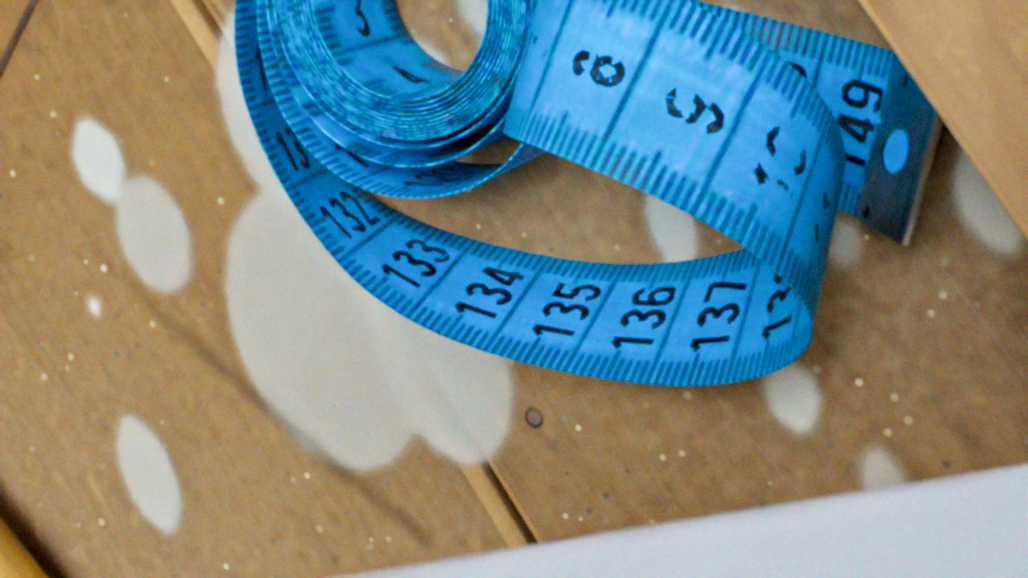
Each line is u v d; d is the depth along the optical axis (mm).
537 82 171
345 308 233
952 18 142
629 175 162
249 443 247
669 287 204
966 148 144
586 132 165
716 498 215
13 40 247
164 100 238
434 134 199
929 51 143
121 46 239
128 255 248
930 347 197
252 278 239
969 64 142
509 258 217
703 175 163
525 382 223
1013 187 143
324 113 208
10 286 260
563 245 215
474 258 217
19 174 254
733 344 192
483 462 233
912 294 197
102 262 251
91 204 249
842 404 204
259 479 248
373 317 231
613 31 166
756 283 195
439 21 215
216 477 251
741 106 164
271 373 242
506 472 228
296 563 249
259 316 240
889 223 185
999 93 142
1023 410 194
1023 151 142
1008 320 192
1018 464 196
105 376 256
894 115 185
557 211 215
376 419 236
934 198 193
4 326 263
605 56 166
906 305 197
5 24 248
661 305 203
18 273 259
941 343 197
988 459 198
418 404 231
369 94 201
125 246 248
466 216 221
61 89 246
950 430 199
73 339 257
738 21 195
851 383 203
